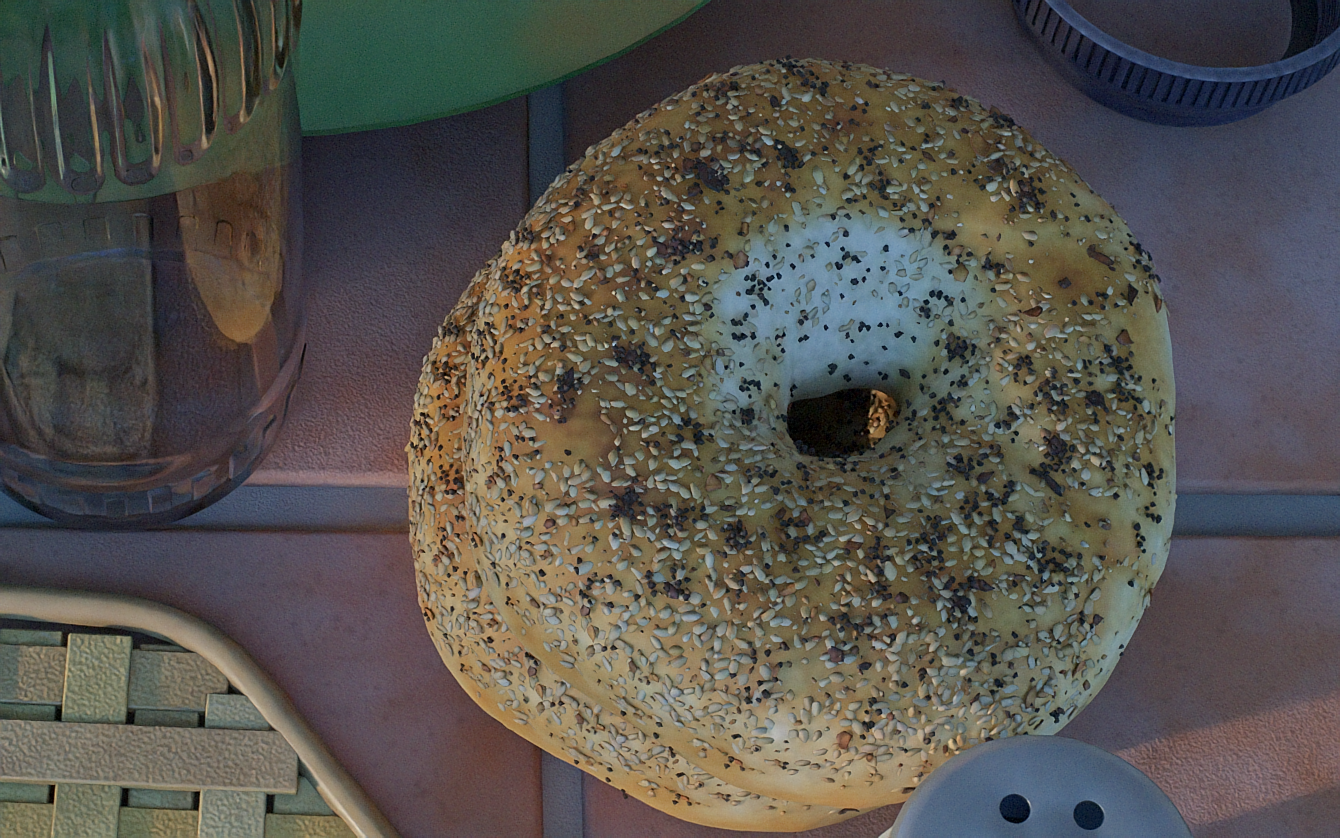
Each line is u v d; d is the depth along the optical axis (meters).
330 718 0.460
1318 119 0.531
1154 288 0.434
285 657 0.464
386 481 0.481
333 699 0.461
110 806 0.445
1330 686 0.476
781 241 0.424
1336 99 0.534
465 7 0.503
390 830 0.446
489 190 0.508
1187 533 0.491
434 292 0.498
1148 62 0.501
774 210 0.425
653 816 0.456
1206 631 0.479
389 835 0.446
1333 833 0.464
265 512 0.478
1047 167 0.436
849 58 0.528
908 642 0.397
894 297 0.429
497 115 0.516
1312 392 0.503
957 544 0.404
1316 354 0.507
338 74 0.493
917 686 0.397
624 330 0.413
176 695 0.455
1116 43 0.502
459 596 0.442
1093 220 0.433
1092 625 0.406
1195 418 0.499
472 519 0.413
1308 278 0.514
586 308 0.415
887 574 0.400
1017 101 0.527
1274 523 0.493
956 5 0.536
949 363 0.426
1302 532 0.492
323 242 0.500
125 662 0.457
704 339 0.416
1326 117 0.531
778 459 0.412
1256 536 0.489
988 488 0.411
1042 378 0.419
